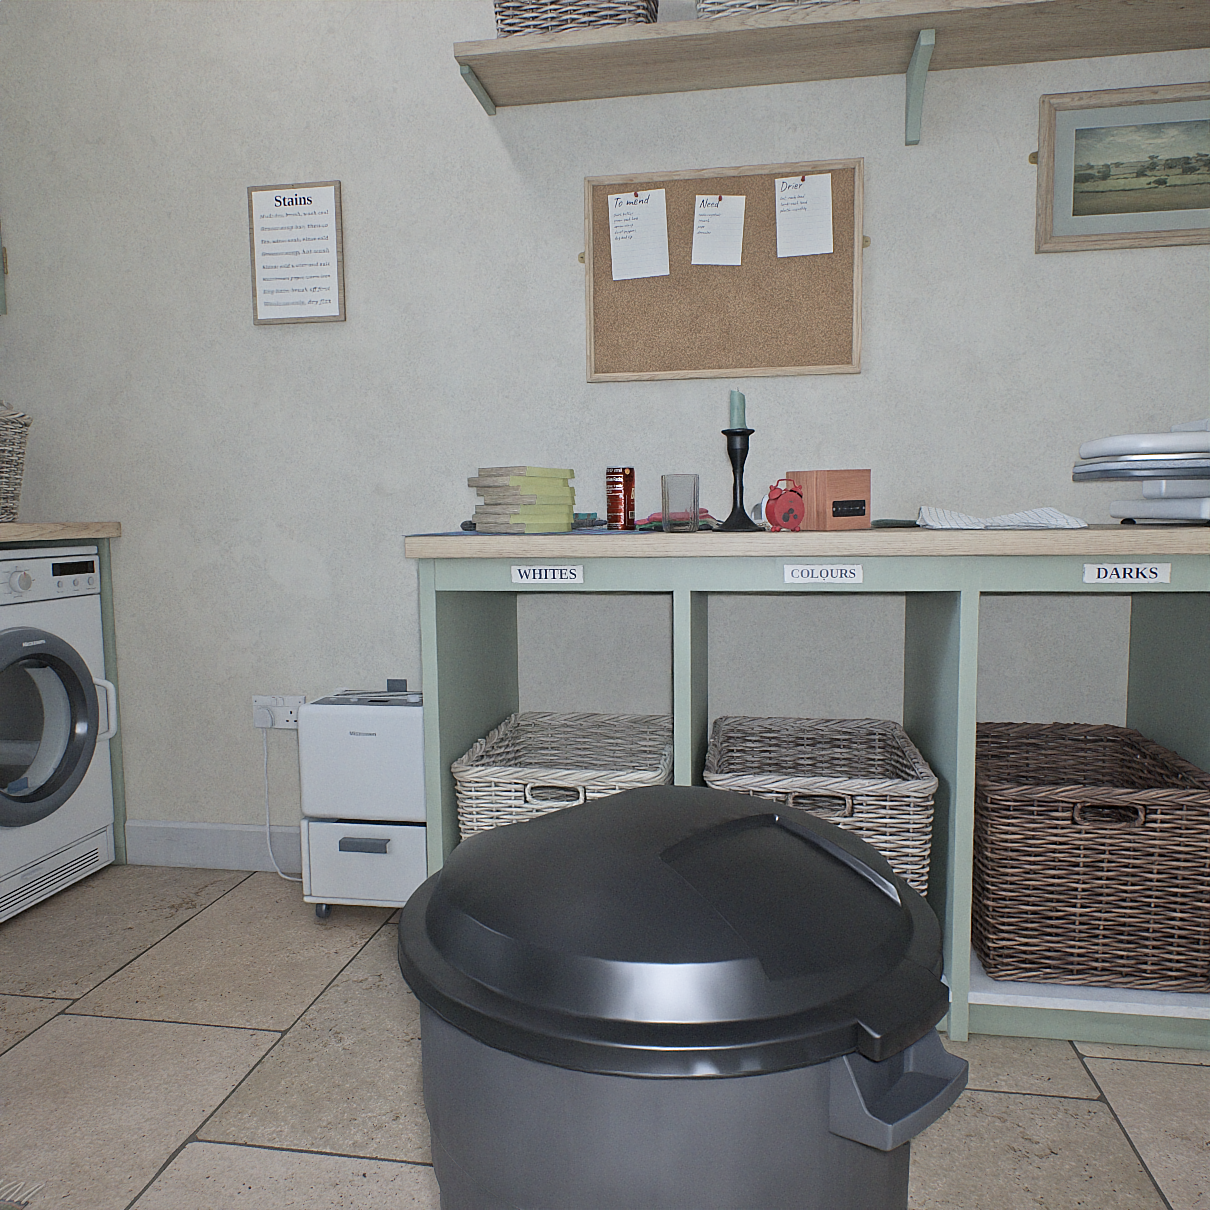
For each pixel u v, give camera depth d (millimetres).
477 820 1806
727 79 2092
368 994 1850
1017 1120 1445
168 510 2458
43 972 1957
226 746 2496
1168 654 1910
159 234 2389
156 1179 1340
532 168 2225
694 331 2190
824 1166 694
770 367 2170
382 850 2105
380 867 2138
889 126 2092
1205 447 1591
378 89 2265
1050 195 2038
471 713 1960
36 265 2451
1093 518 2102
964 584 1585
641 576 1672
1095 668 2131
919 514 1802
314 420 2371
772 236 2142
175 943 2082
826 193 2113
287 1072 1593
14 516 2291
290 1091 1540
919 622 1988
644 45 1936
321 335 2347
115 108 2376
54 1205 1291
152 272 2402
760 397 2192
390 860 2132
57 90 2396
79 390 2466
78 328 2449
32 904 2257
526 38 1946
